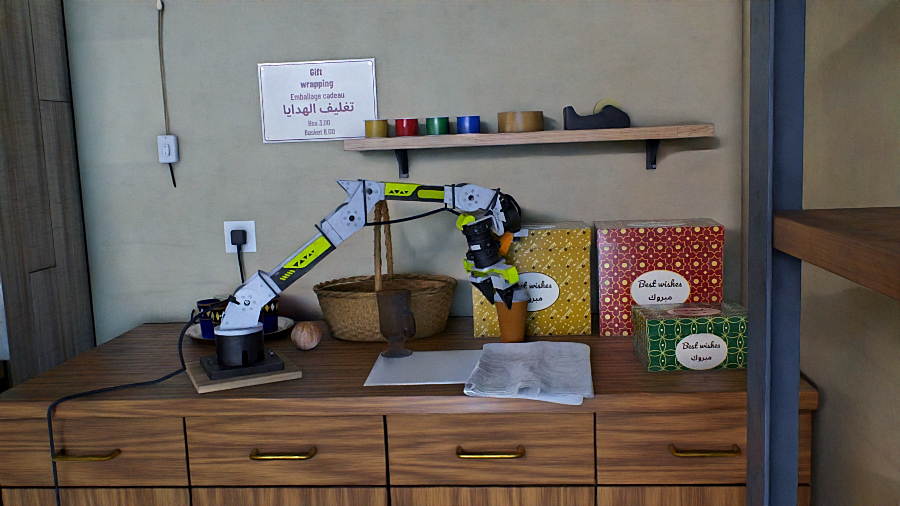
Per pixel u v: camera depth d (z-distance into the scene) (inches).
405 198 65.40
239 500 60.71
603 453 57.97
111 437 60.88
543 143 81.64
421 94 81.98
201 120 84.15
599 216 82.14
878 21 49.12
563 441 58.09
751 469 25.98
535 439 58.24
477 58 81.06
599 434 57.81
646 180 81.30
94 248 86.92
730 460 57.29
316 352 71.18
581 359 64.01
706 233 70.42
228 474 60.51
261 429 59.83
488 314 73.92
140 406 59.51
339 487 60.00
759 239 24.39
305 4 81.73
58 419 61.03
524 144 81.80
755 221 24.75
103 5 83.40
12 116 75.18
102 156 85.51
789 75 24.73
